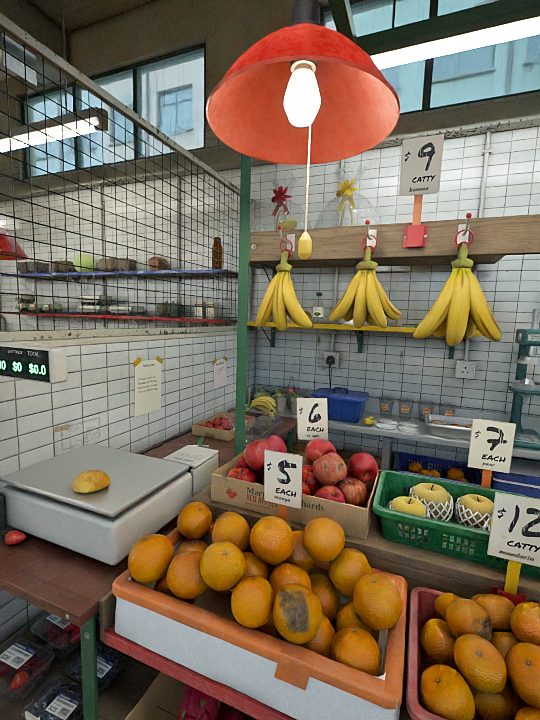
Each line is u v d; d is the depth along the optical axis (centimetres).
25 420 97.0
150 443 144.5
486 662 48.6
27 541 81.9
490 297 179.4
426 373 194.3
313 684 50.7
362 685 48.2
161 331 151.0
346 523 76.2
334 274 207.7
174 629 59.8
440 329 82.1
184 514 78.2
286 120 68.9
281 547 63.6
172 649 60.4
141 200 253.8
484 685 47.8
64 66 103.2
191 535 77.2
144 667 90.4
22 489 83.8
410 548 72.8
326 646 55.6
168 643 60.6
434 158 79.3
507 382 180.4
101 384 119.6
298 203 211.4
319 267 205.8
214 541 68.3
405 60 129.9
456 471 183.3
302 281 215.3
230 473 88.9
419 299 191.9
